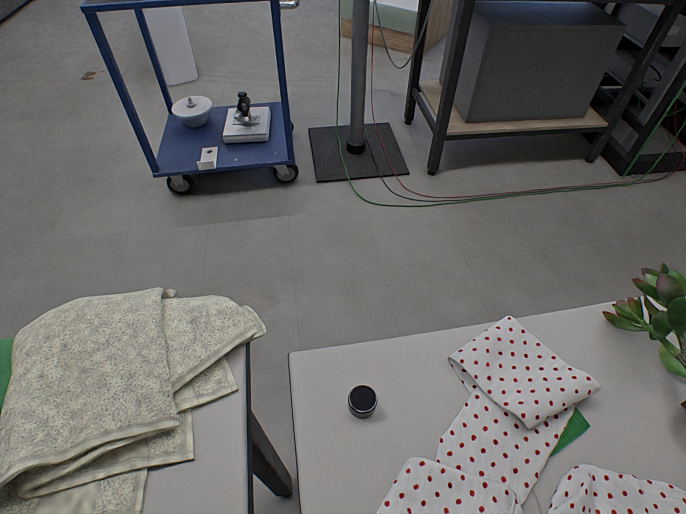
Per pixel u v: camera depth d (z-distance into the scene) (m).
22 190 1.597
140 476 0.292
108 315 0.350
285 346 1.182
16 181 1.633
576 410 0.336
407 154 1.812
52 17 2.900
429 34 2.488
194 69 2.199
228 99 2.096
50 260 1.360
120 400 0.303
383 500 0.284
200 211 1.540
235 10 2.994
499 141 1.909
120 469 0.290
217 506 0.285
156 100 2.083
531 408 0.319
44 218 1.494
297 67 2.356
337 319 1.248
